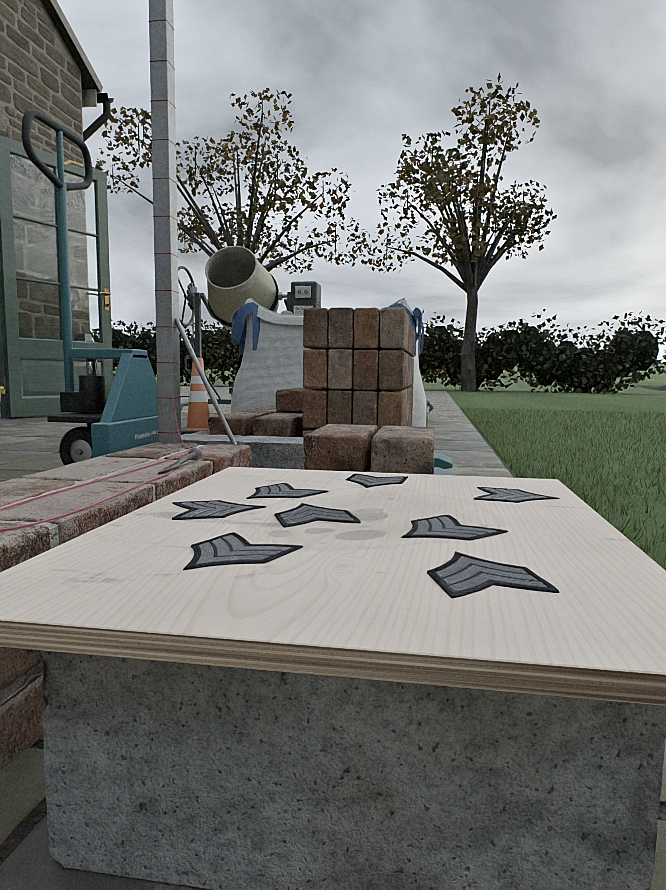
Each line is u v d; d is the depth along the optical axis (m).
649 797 0.395
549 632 0.361
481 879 0.419
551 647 0.341
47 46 4.938
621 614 0.389
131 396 2.132
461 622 0.373
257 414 1.804
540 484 0.848
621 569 0.480
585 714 0.395
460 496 0.757
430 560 0.496
